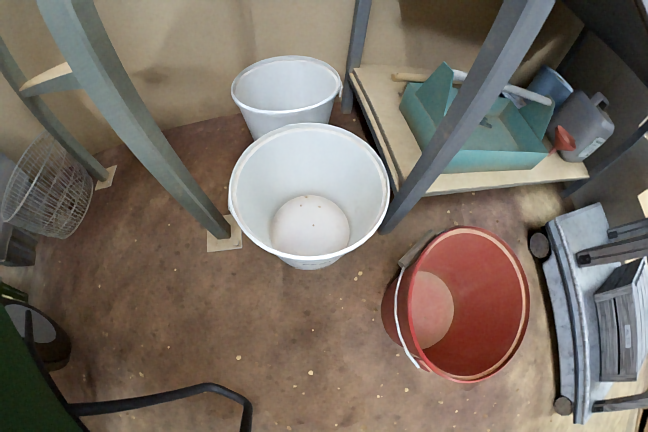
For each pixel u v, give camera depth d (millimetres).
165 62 492
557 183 772
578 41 371
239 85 516
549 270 506
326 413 412
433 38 571
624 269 336
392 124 510
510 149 522
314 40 564
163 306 484
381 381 452
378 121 518
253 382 433
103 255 515
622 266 369
